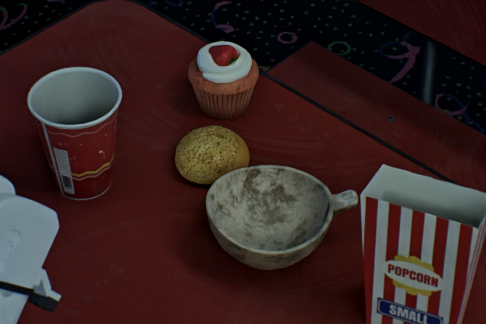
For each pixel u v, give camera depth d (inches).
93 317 47.65
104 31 60.90
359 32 109.54
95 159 50.88
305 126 55.64
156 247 50.30
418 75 74.66
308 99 56.97
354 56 107.06
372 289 45.86
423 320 45.78
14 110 56.60
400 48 107.82
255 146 54.69
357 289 48.58
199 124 55.79
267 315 47.65
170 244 50.42
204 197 52.38
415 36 109.05
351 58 106.86
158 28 61.04
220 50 54.76
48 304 42.05
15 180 53.23
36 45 60.12
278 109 56.50
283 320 47.47
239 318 47.55
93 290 48.65
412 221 42.80
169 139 55.07
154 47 59.93
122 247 50.32
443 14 69.01
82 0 113.39
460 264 43.19
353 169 53.56
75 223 51.33
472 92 103.40
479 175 70.03
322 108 56.50
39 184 53.04
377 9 72.39
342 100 74.90
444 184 44.55
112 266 49.57
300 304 48.04
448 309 44.89
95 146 50.37
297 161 53.96
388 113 73.99
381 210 43.07
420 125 73.18
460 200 44.63
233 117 56.06
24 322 47.50
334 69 77.08
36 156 54.33
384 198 45.93
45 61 59.21
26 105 56.85
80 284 48.88
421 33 70.86
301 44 108.35
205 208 51.91
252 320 47.48
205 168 52.24
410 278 44.64
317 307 47.92
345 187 52.76
